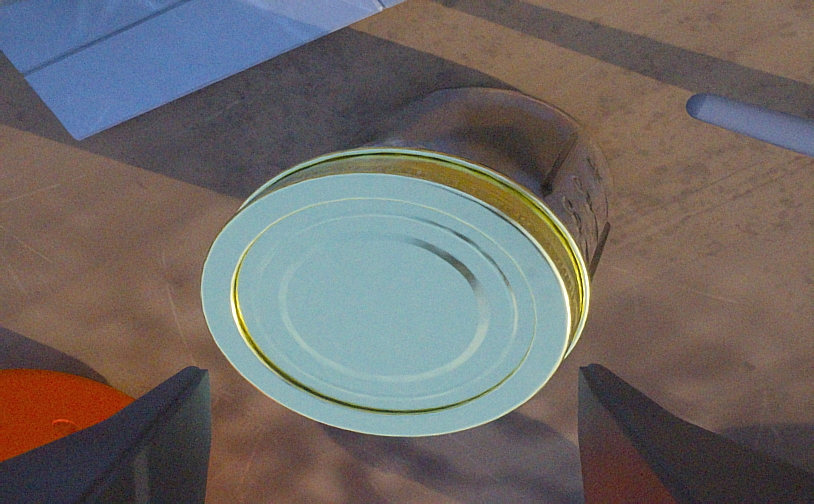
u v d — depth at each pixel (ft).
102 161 1.303
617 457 0.519
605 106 1.181
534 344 0.919
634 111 1.177
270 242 0.932
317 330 0.953
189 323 1.363
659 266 1.235
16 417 1.272
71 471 0.461
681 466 0.461
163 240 1.328
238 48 1.191
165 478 0.524
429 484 1.389
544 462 1.350
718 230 1.209
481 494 1.382
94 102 1.242
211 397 1.397
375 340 0.947
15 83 1.286
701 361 1.268
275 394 0.979
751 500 0.427
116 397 1.358
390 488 1.401
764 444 1.292
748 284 1.225
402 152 0.928
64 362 1.415
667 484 0.447
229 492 1.445
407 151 0.927
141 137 1.284
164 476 0.522
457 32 1.179
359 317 0.942
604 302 1.262
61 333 1.400
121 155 1.297
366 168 0.900
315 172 0.913
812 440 1.280
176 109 1.264
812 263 1.205
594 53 1.163
